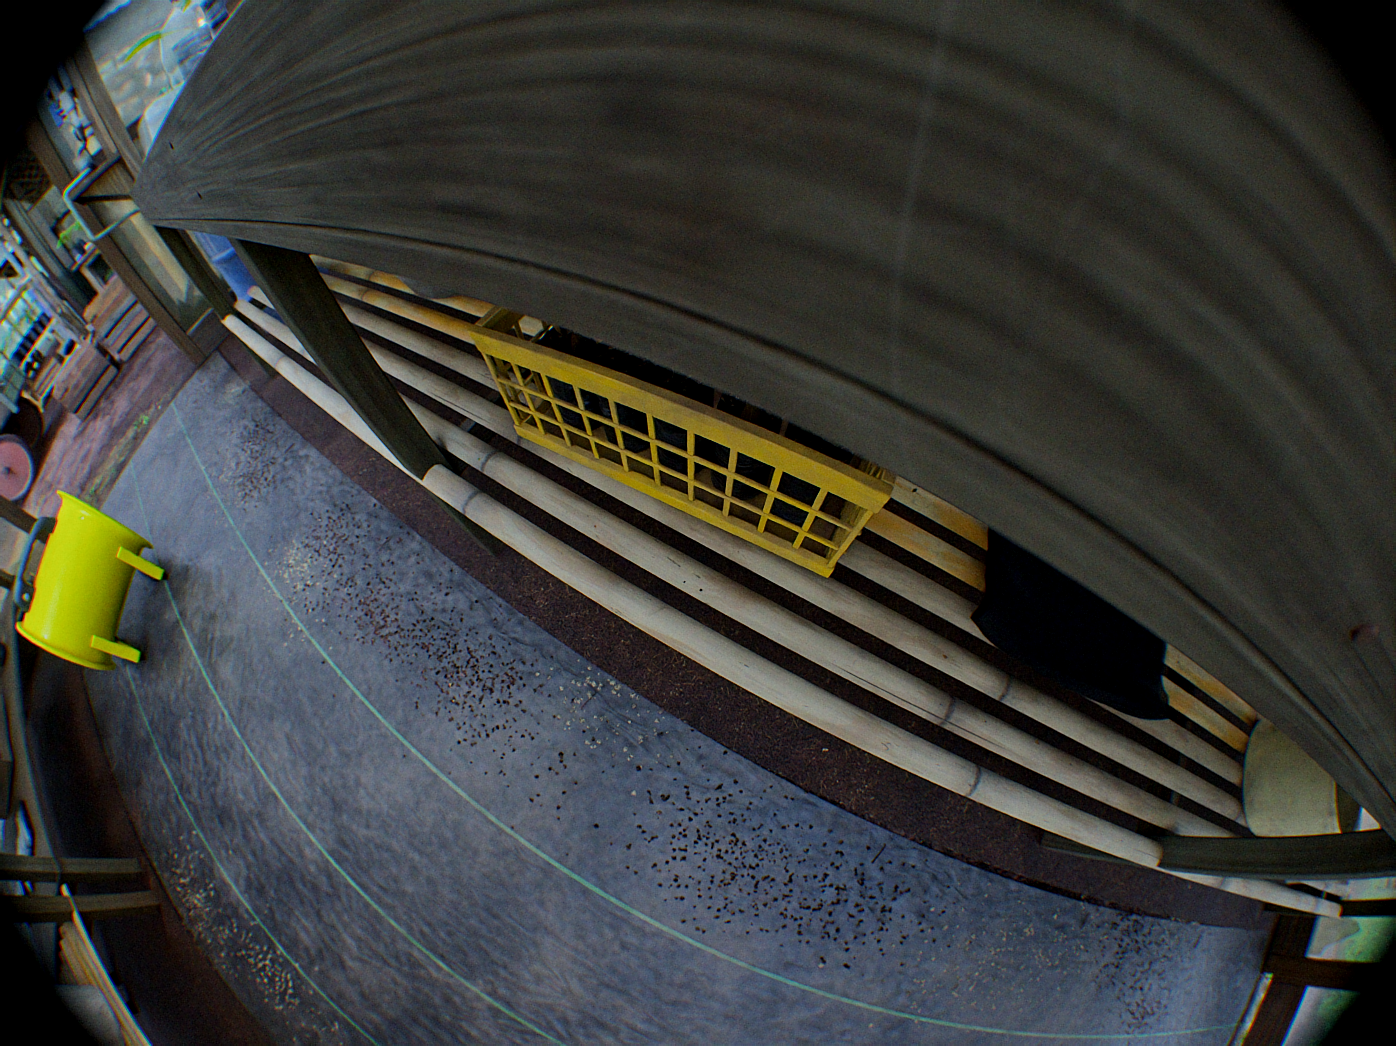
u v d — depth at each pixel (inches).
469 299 28.81
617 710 28.30
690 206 2.50
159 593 28.50
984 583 20.43
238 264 34.11
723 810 25.69
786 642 19.25
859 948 21.30
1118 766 25.68
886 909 22.50
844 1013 18.97
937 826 24.96
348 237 4.67
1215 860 9.70
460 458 23.06
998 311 2.04
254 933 16.44
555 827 24.69
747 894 23.18
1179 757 16.37
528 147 2.50
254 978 14.10
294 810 22.51
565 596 31.54
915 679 18.51
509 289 4.15
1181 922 17.57
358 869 21.48
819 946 21.50
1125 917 19.42
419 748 26.12
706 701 28.79
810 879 23.66
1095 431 2.19
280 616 29.23
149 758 20.71
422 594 31.01
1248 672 2.40
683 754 27.22
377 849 22.44
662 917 22.40
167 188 6.60
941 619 31.46
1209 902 17.65
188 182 5.37
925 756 16.85
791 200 2.16
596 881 23.28
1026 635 18.79
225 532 32.31
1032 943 19.99
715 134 1.98
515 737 27.10
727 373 3.73
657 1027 18.57
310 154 3.24
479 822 24.35
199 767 21.99
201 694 24.99
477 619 30.45
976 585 20.60
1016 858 23.38
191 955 12.48
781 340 3.13
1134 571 2.74
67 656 14.09
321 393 24.99
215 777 22.02
